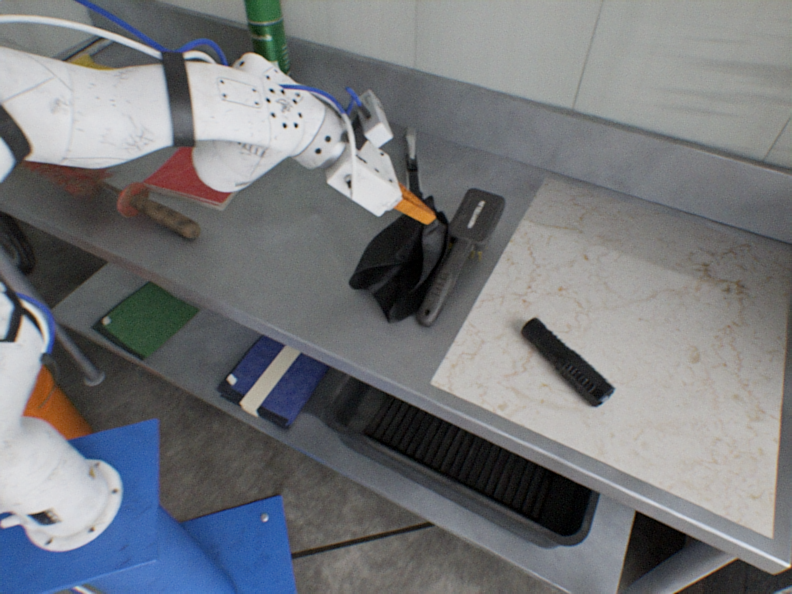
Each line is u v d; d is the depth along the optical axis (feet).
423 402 2.344
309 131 2.050
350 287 2.710
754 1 2.349
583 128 3.039
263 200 3.136
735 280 2.757
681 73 2.679
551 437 2.194
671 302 2.659
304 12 3.471
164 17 3.984
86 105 1.432
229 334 4.767
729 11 2.415
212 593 3.742
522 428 2.223
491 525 3.737
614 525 3.744
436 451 4.019
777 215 2.860
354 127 2.185
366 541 4.650
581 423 2.235
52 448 2.120
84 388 5.594
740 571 3.539
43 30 4.906
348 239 2.933
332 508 4.828
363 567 4.518
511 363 2.422
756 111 2.637
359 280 2.725
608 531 3.718
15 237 5.033
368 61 3.417
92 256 6.814
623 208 3.111
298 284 2.720
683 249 2.899
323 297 2.667
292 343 2.564
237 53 3.886
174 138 1.526
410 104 3.481
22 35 5.119
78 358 5.316
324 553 4.586
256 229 2.978
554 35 2.838
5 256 4.285
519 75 3.077
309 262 2.819
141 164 3.347
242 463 5.090
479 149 3.477
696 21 2.500
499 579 4.468
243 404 4.198
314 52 3.559
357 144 2.210
